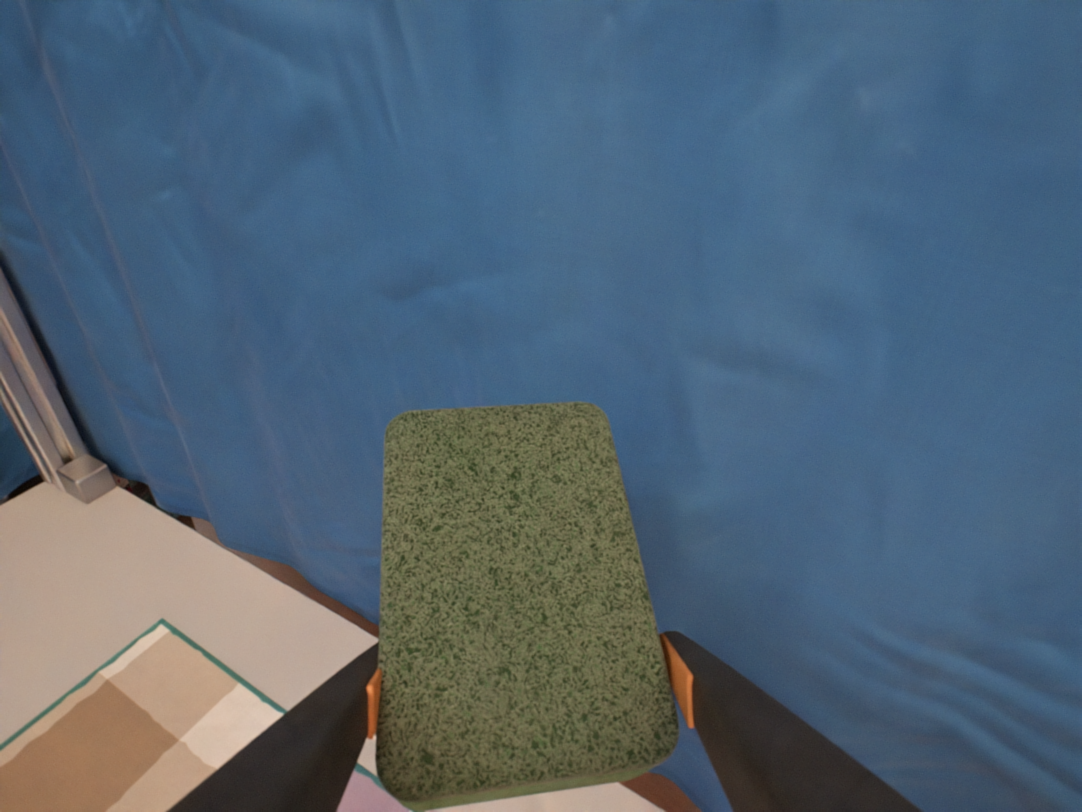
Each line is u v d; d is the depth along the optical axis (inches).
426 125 9.24
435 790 4.92
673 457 9.84
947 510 8.05
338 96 9.72
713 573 11.03
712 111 7.23
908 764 10.93
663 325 8.93
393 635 5.57
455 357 11.34
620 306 9.35
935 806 11.10
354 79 9.44
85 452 21.81
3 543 19.84
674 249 8.31
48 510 21.01
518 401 10.92
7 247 17.65
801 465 9.15
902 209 6.95
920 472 8.03
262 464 17.24
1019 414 7.09
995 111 6.09
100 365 18.14
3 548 19.68
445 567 5.99
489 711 5.28
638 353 9.48
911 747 10.67
